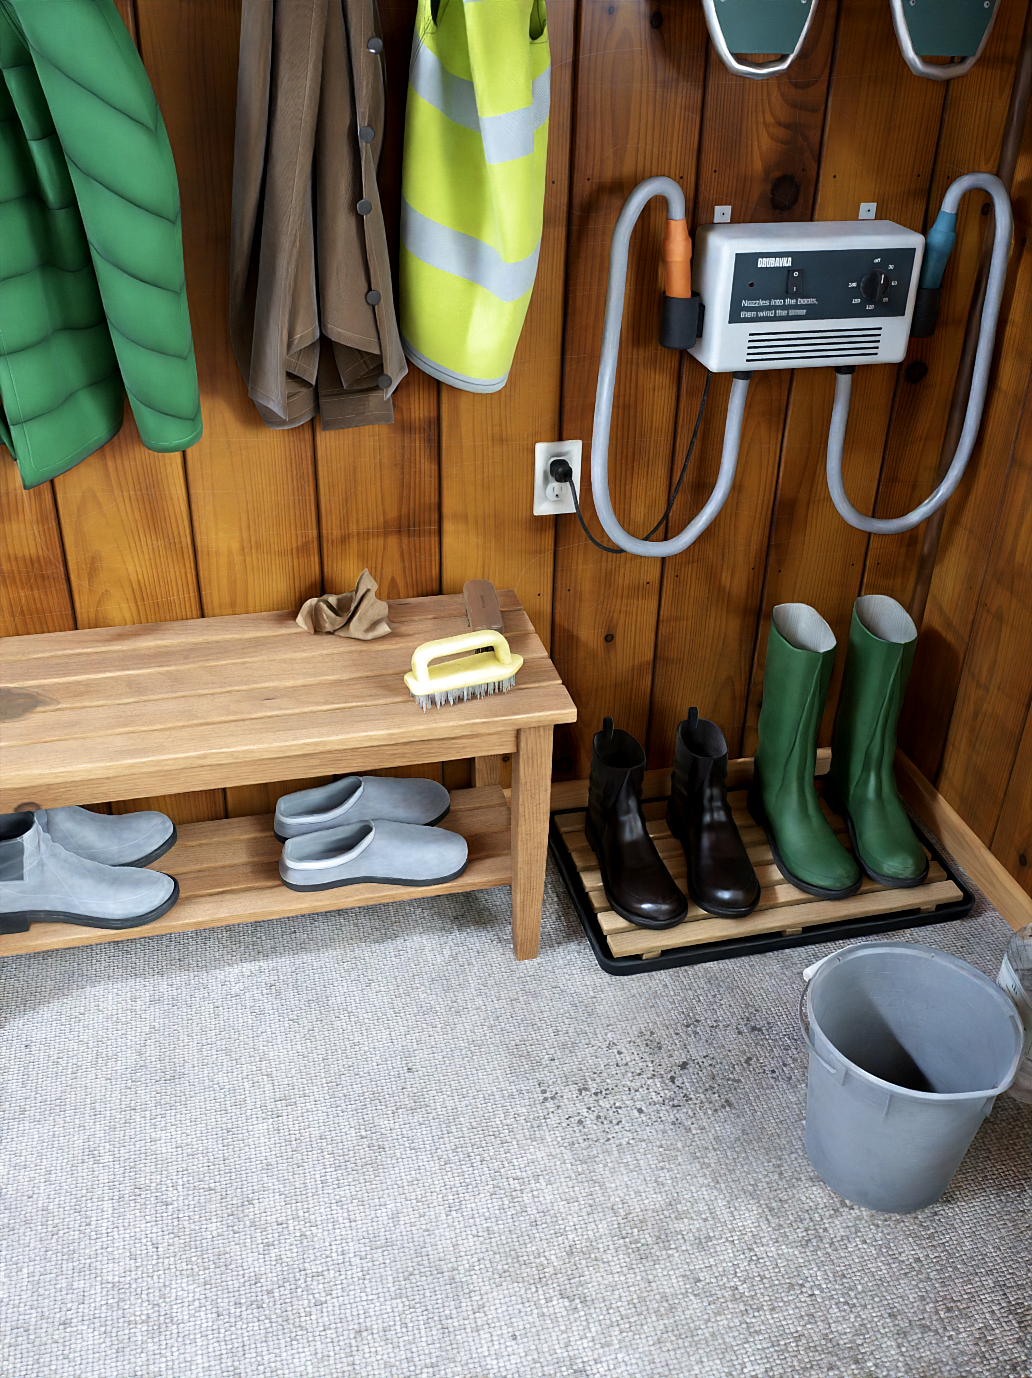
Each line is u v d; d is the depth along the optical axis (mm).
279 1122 1635
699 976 1876
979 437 1946
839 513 2034
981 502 1961
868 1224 1521
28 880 1701
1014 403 1852
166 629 1817
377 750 1648
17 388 1440
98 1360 1356
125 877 1766
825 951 1925
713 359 1729
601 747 2039
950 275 1866
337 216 1461
